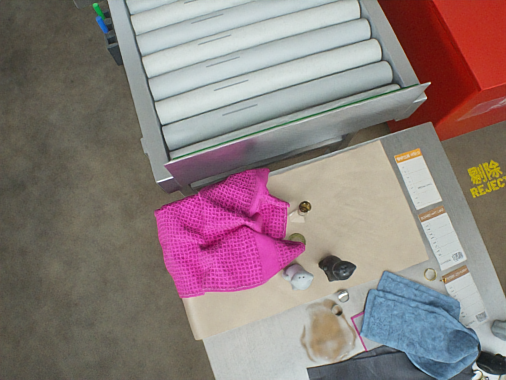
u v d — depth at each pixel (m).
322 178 0.688
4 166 1.433
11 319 1.309
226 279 0.616
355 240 0.664
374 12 0.728
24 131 1.463
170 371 1.272
